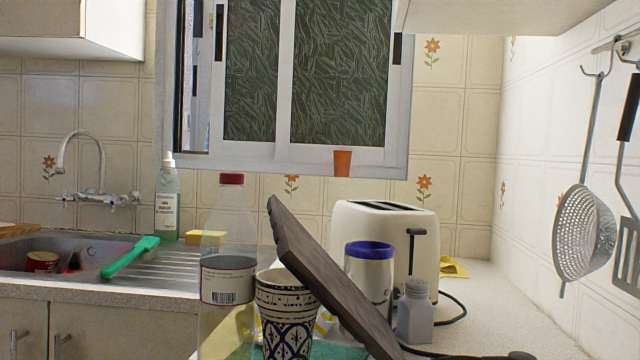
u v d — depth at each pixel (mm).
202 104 2845
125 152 1505
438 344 757
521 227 1114
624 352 649
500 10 795
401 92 1474
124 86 1493
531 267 1033
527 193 1085
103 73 1499
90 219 1530
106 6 1255
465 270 1243
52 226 1546
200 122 2853
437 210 1408
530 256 1043
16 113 1539
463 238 1404
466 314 906
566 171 874
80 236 1444
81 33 1159
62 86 1516
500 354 730
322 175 1501
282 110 1526
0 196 1561
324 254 631
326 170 1513
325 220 1446
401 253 875
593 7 758
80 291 953
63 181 1534
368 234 881
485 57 1369
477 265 1318
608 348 692
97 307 957
